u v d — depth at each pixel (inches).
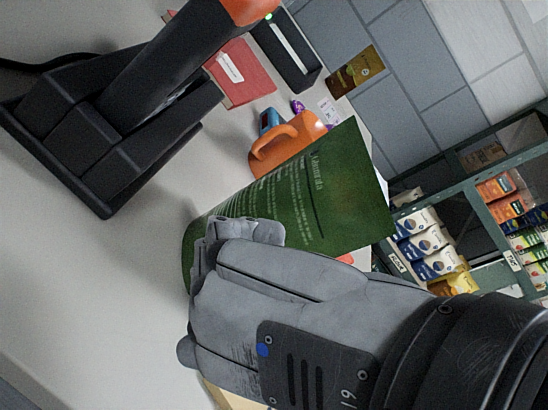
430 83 61.39
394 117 65.44
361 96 65.06
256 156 17.54
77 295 8.76
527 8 53.43
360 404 3.92
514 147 62.99
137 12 17.20
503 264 124.05
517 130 61.34
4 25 10.81
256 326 4.64
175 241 12.17
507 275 119.55
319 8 59.99
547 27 54.02
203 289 5.23
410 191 66.37
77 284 8.88
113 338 8.95
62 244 9.06
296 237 9.68
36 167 9.48
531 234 57.20
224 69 20.69
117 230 10.55
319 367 4.10
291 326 4.42
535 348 3.02
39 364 7.48
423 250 63.41
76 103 8.60
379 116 65.98
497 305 3.41
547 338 3.16
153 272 10.86
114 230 10.47
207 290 5.16
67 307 8.44
